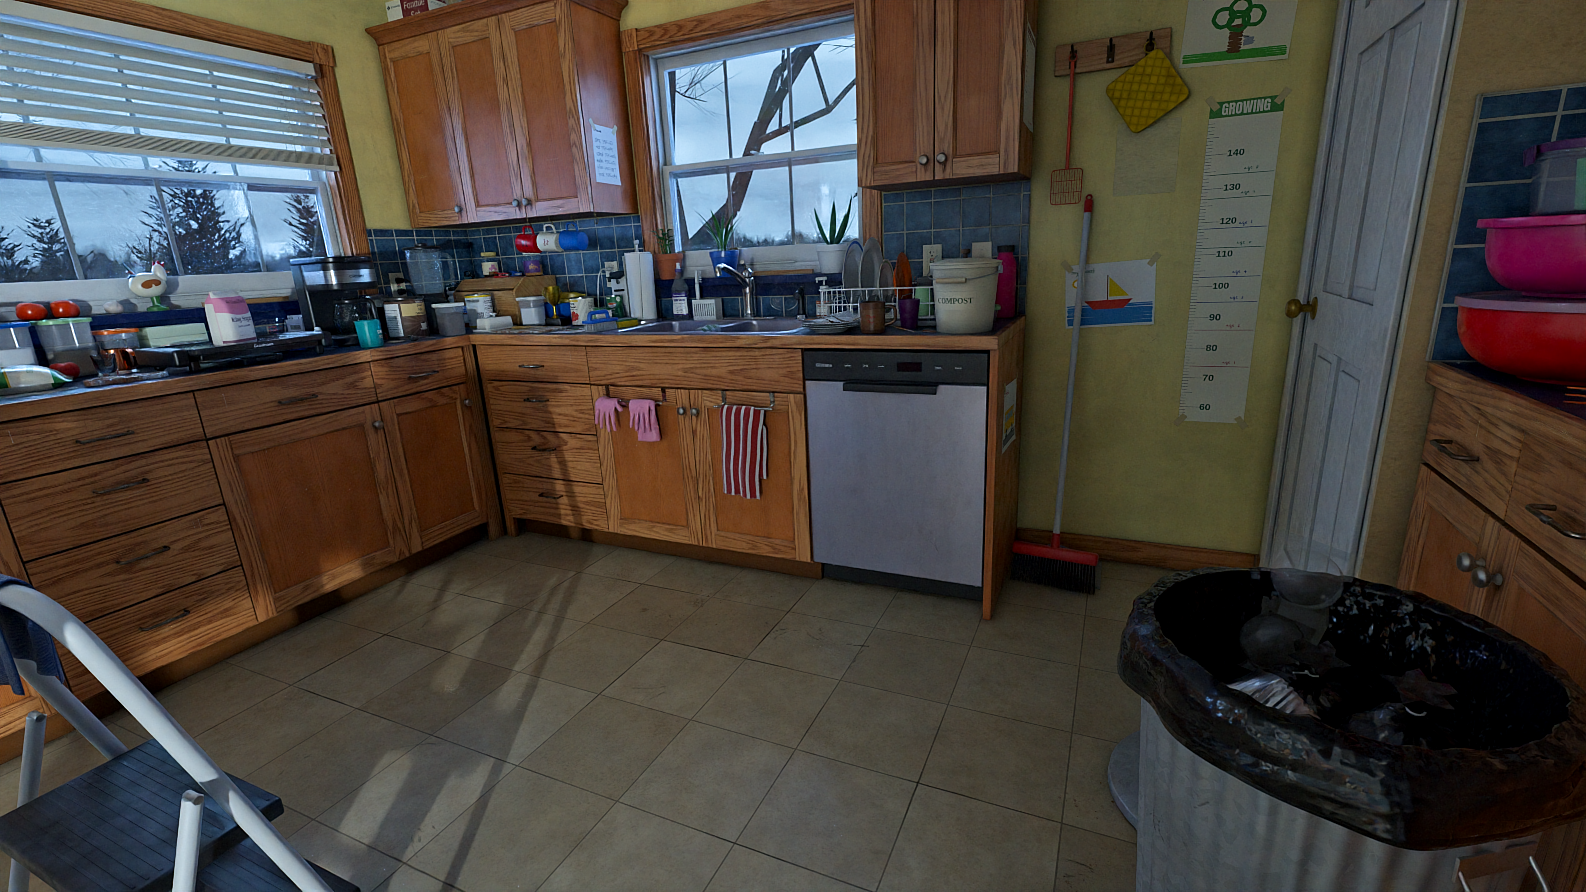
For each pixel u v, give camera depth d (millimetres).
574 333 2696
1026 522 2716
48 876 884
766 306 2938
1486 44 1176
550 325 3035
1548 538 945
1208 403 2343
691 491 2619
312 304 2658
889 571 2358
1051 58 2275
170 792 1014
